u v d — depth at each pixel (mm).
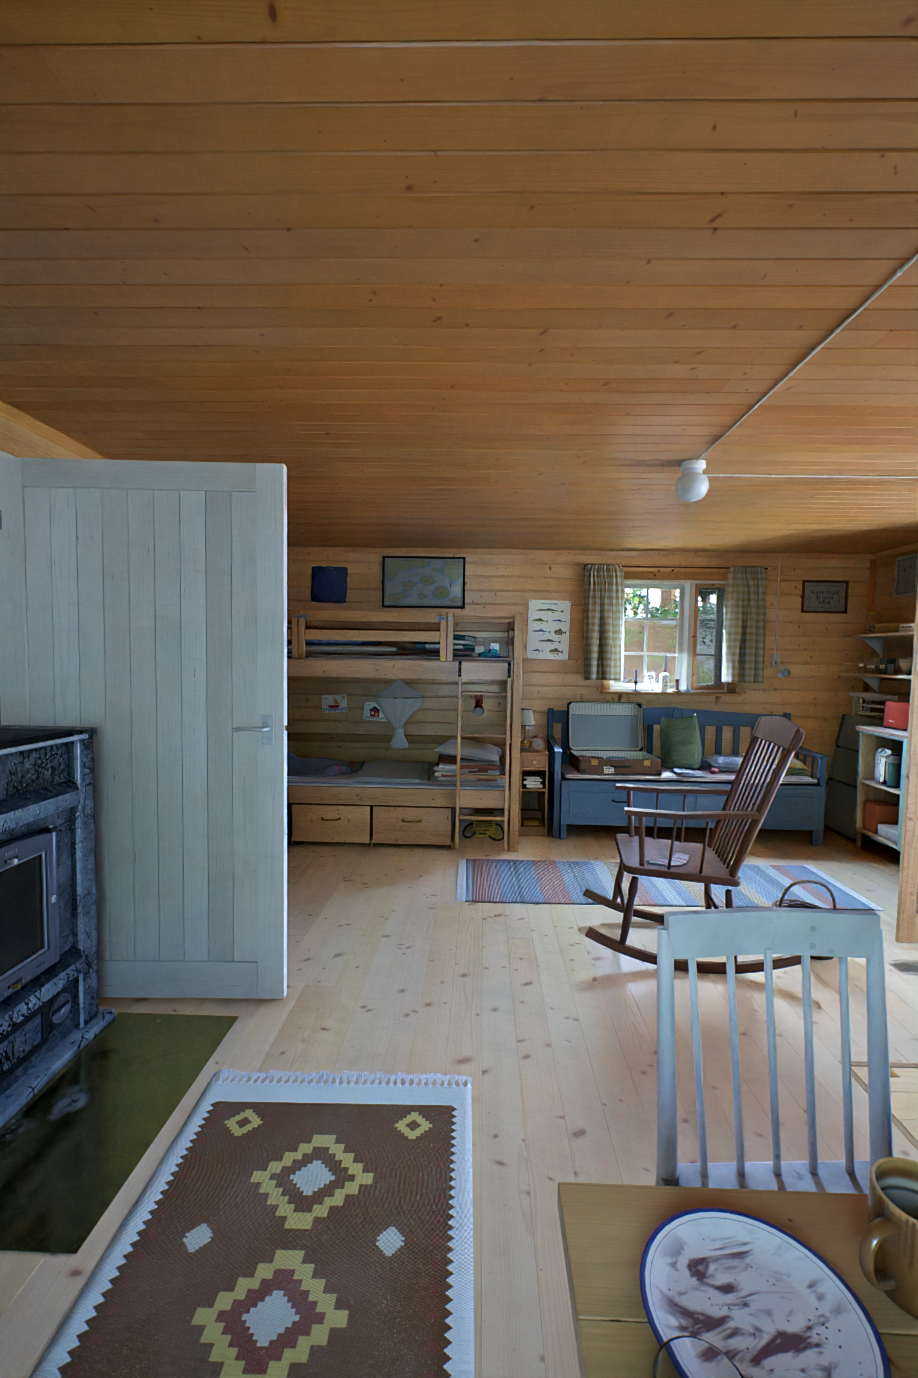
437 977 2478
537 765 4444
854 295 1460
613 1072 1923
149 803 2238
